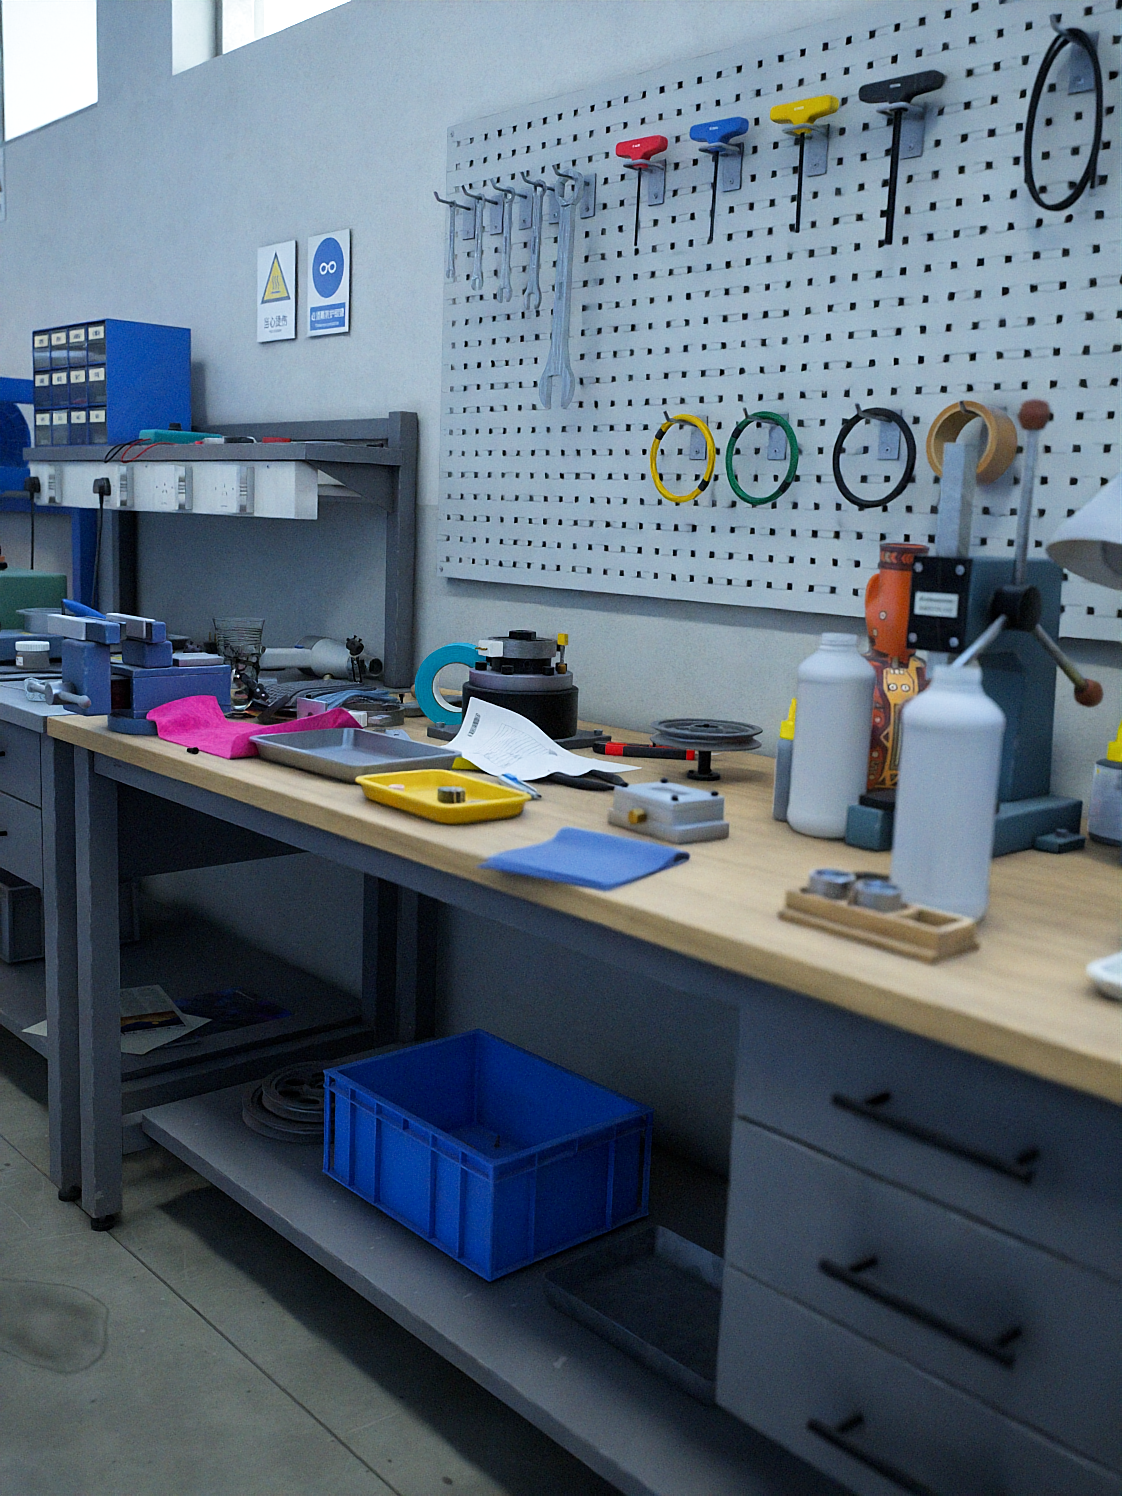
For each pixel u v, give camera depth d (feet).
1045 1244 3.386
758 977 3.859
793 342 6.549
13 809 8.012
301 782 5.845
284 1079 7.896
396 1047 8.821
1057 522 5.658
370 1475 5.848
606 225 7.376
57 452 10.772
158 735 6.775
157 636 6.798
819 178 6.368
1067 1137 3.320
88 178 11.924
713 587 7.034
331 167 9.299
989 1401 3.538
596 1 7.406
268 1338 6.778
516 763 6.257
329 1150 7.077
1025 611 4.783
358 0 8.933
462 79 8.252
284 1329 6.857
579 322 7.584
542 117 7.666
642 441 7.312
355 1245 6.441
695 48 6.939
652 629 7.478
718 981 4.148
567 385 7.414
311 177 9.479
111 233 11.695
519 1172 6.159
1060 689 5.792
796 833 5.247
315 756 5.927
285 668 9.780
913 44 5.961
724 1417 5.310
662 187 7.054
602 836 4.849
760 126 6.588
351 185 9.150
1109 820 5.233
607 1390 5.446
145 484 9.818
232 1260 7.462
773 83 6.513
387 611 8.965
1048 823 5.182
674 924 4.079
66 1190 8.055
